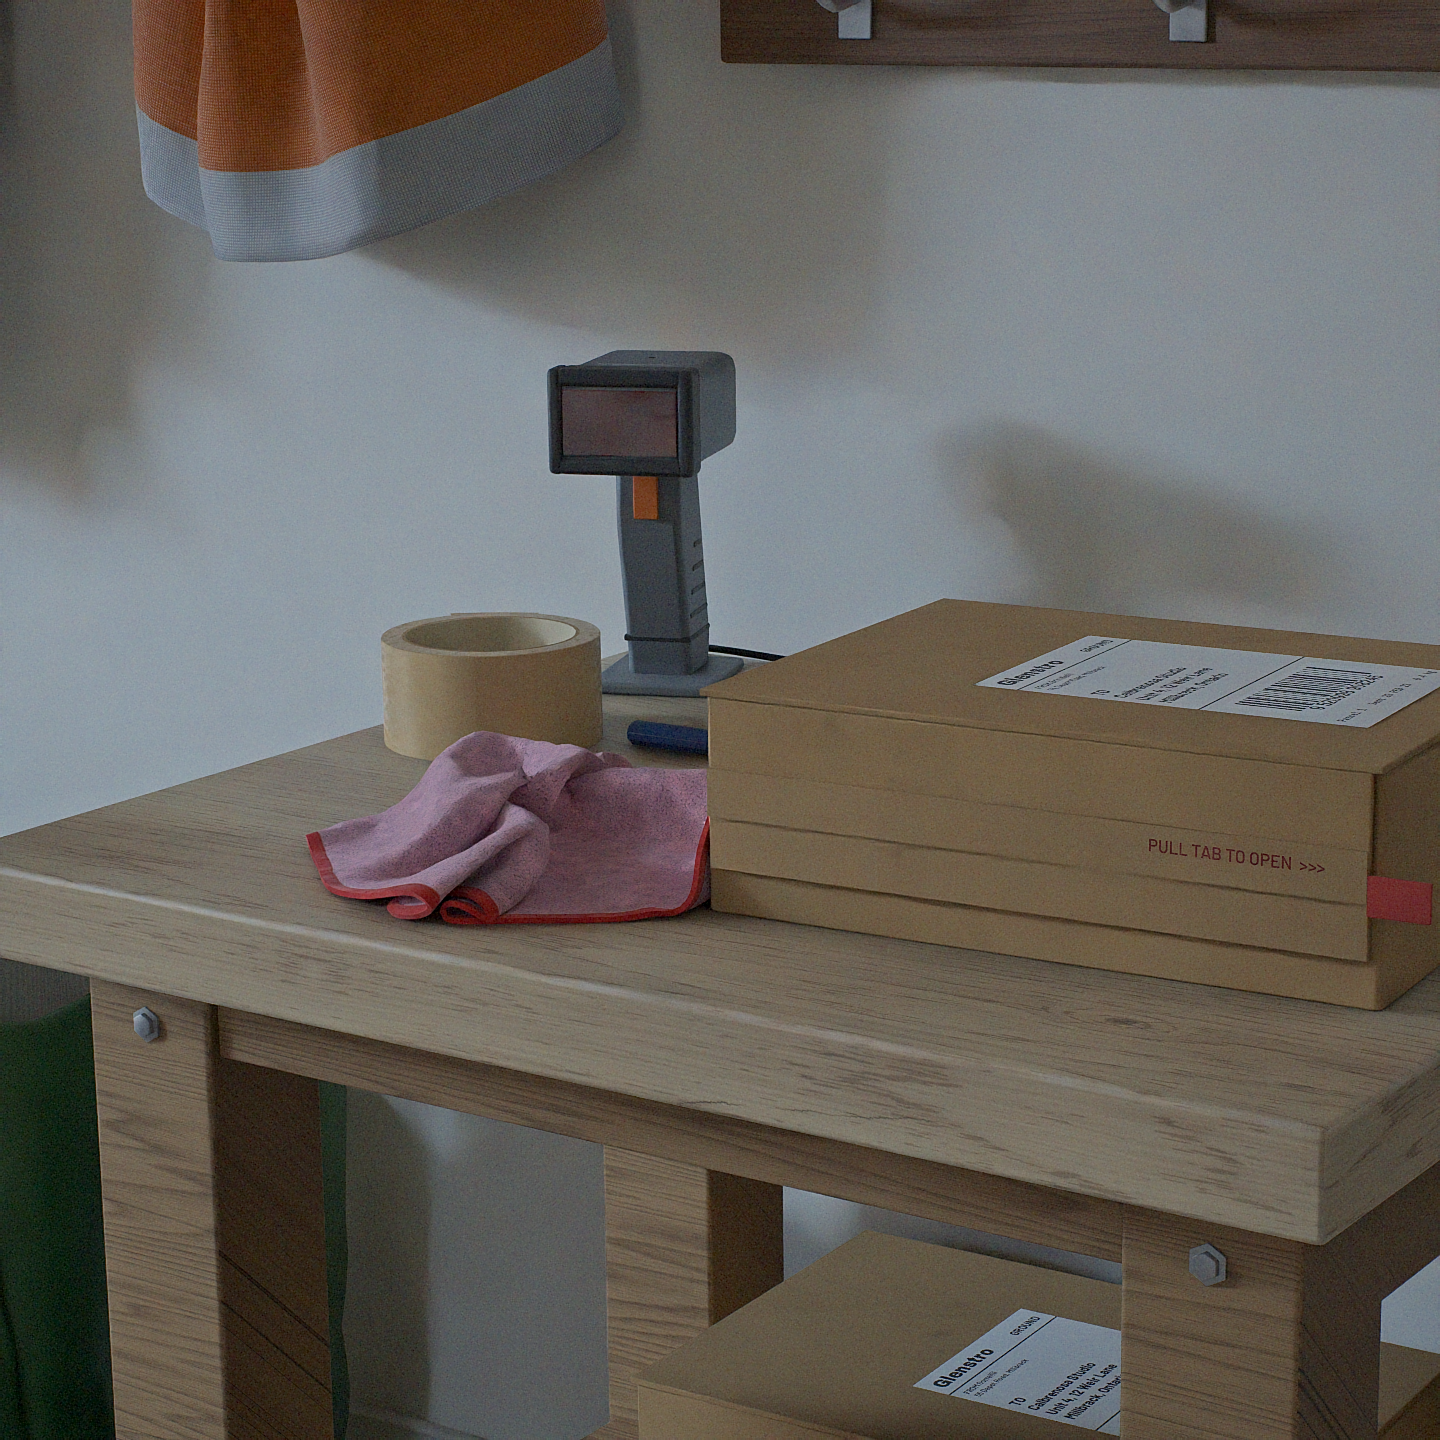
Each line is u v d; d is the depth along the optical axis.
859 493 1.684
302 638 1.912
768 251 1.687
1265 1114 1.048
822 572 1.705
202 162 1.733
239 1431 1.414
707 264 1.709
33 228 1.970
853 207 1.654
